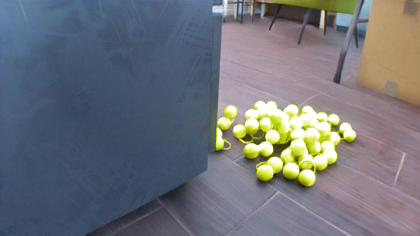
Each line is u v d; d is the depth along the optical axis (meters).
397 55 0.757
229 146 0.517
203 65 0.310
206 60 0.310
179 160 0.347
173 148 0.329
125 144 0.273
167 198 0.383
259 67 1.025
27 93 0.180
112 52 0.222
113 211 0.295
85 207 0.262
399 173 0.433
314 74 0.983
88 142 0.239
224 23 2.275
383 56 0.798
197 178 0.428
